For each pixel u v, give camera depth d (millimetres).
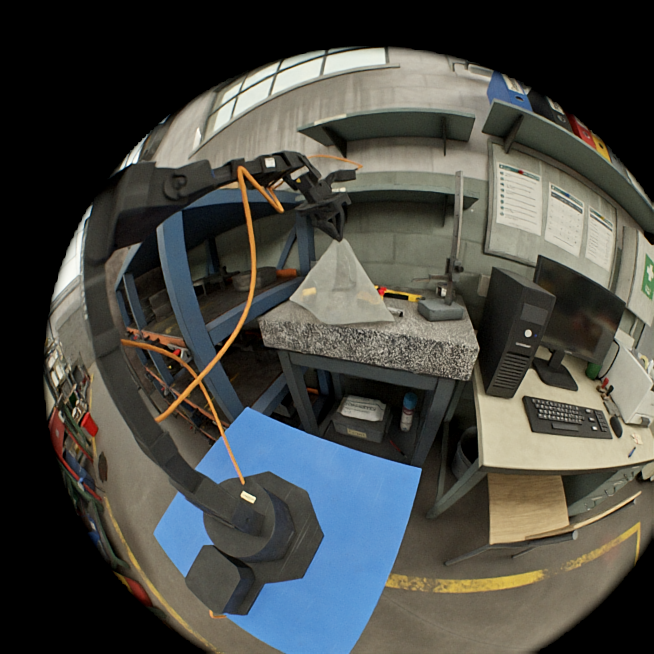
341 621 119
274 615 107
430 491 981
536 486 532
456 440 1246
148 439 78
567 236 436
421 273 810
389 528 252
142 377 1054
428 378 549
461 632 263
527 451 376
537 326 370
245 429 393
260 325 571
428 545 733
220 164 532
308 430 928
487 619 289
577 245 431
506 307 437
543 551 518
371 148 486
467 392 1031
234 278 713
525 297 346
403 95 228
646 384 231
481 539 709
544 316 348
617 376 432
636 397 289
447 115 210
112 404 1193
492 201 500
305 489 302
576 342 490
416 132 367
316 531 237
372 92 229
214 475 293
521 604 286
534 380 585
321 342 542
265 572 166
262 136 429
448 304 536
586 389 528
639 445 231
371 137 436
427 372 502
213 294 810
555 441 381
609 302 337
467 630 265
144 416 77
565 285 408
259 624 82
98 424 829
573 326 466
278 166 167
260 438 379
